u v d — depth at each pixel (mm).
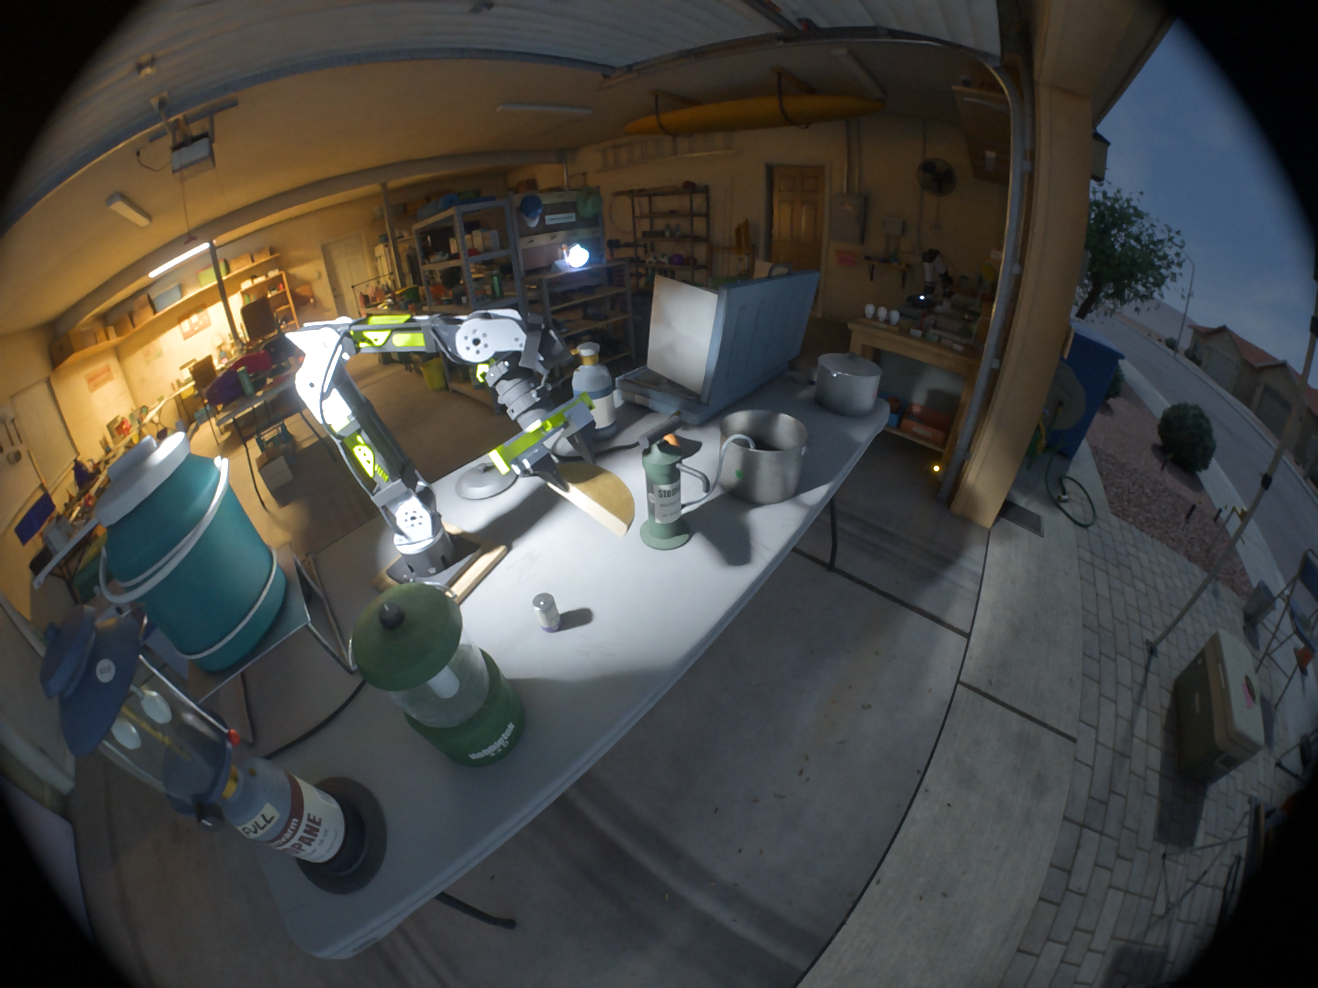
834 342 4094
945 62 1334
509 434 2695
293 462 2686
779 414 868
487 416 2954
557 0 799
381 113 2135
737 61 2174
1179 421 1993
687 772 1045
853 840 818
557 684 536
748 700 1217
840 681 1231
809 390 1265
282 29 353
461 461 2461
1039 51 382
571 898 754
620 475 928
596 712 502
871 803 894
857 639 1352
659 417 1142
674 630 603
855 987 470
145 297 2763
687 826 916
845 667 1270
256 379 2102
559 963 600
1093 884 393
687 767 1058
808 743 1078
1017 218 1027
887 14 682
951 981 385
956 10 451
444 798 397
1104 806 582
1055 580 1399
